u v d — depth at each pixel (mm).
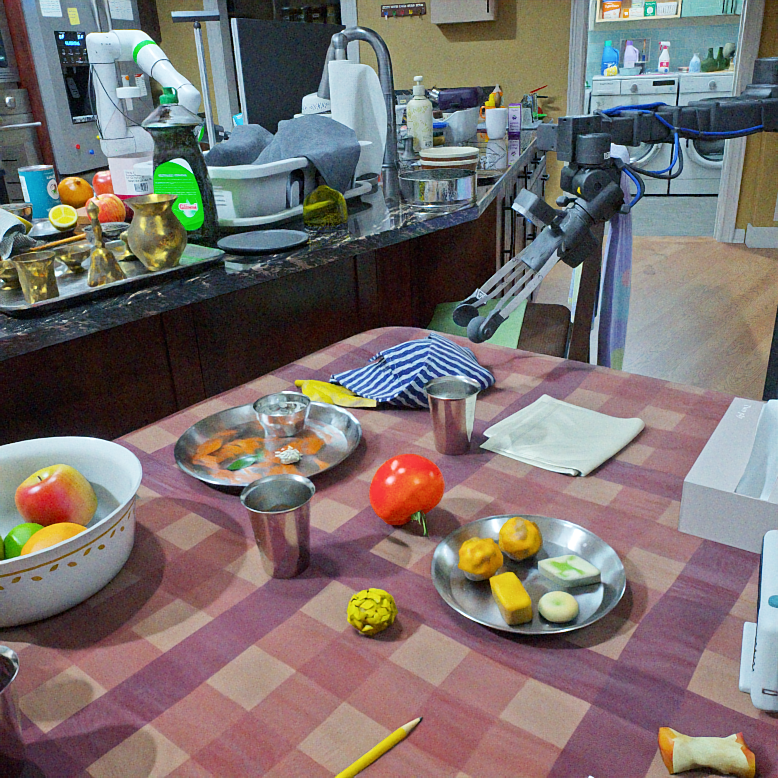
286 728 577
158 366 1439
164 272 1156
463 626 671
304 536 733
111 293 1115
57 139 3915
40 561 652
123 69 4348
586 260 1476
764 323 3546
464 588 714
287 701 601
